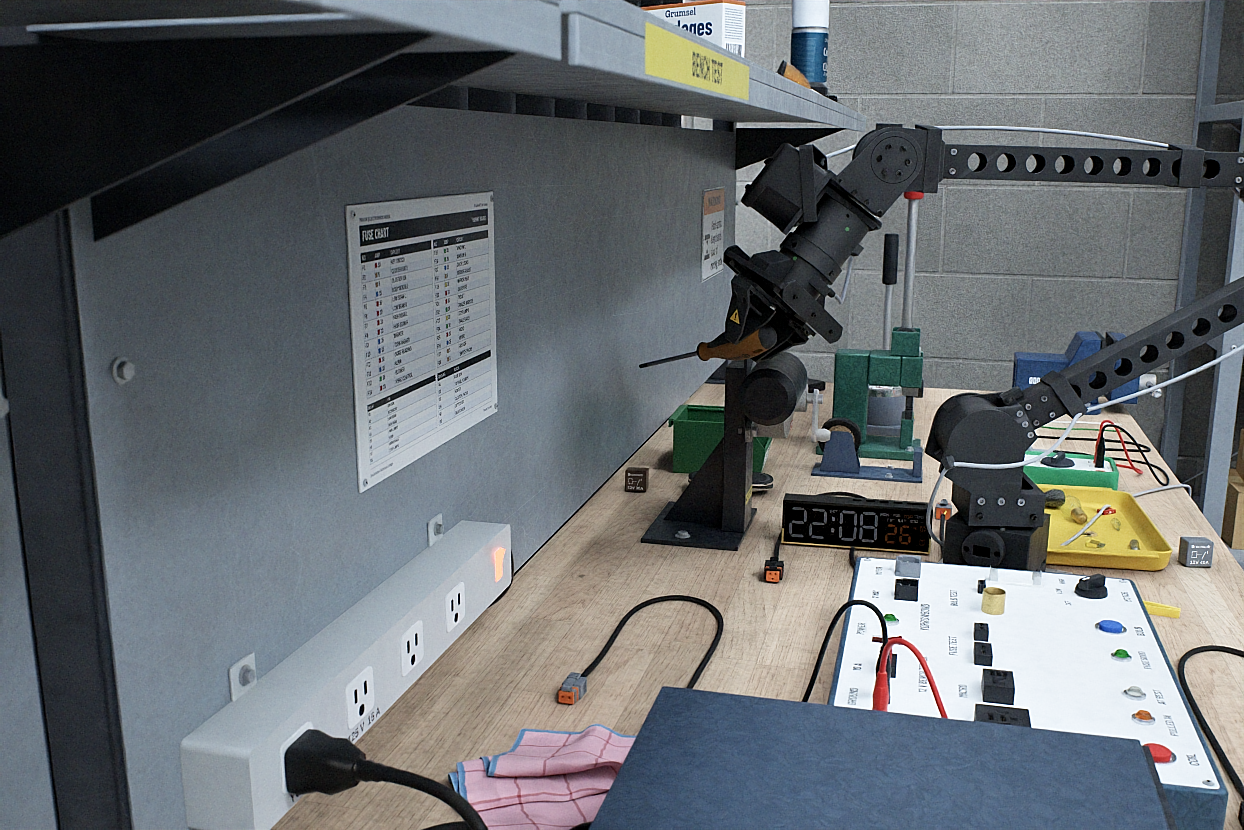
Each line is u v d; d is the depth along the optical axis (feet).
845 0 8.748
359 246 2.492
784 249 3.675
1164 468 5.438
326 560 2.448
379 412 2.633
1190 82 8.276
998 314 8.959
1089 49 8.398
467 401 3.142
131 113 1.347
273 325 2.194
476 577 2.926
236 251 2.061
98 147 1.367
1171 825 1.895
